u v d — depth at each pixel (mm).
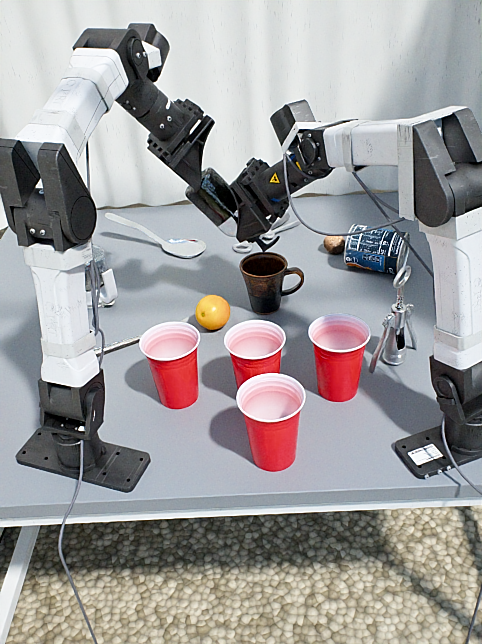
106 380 1101
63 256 780
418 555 1678
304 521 1783
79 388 854
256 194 1053
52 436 907
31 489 920
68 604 1632
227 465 932
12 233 1565
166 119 950
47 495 909
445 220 746
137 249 1463
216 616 1580
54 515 913
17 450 983
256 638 1530
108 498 898
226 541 1748
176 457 950
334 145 899
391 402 1014
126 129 1540
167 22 1395
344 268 1341
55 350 843
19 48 1418
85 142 793
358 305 1231
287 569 1669
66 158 730
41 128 749
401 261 1299
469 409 883
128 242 1492
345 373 977
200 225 1537
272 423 841
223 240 1471
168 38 1415
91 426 883
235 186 1037
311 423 988
